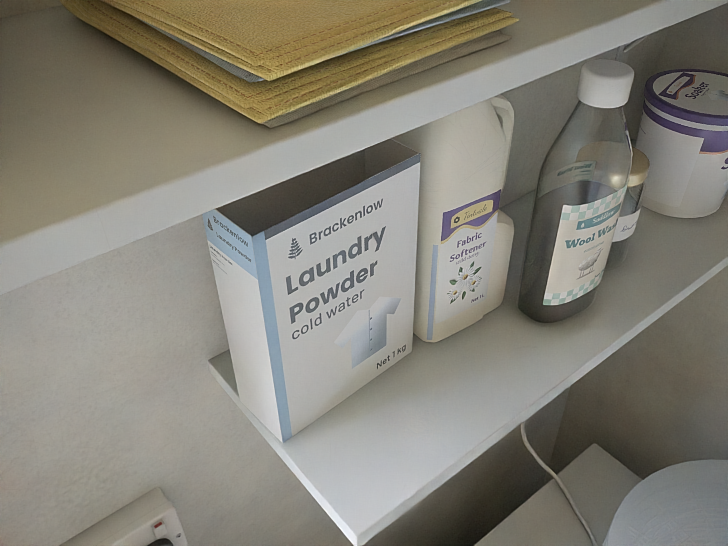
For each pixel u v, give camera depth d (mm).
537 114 744
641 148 761
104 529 611
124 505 629
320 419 550
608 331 626
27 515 558
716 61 802
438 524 1176
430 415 552
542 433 1289
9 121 269
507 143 561
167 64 289
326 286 475
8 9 368
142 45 302
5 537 555
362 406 560
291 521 843
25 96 287
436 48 298
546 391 570
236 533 776
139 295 520
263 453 731
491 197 545
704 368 999
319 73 272
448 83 297
